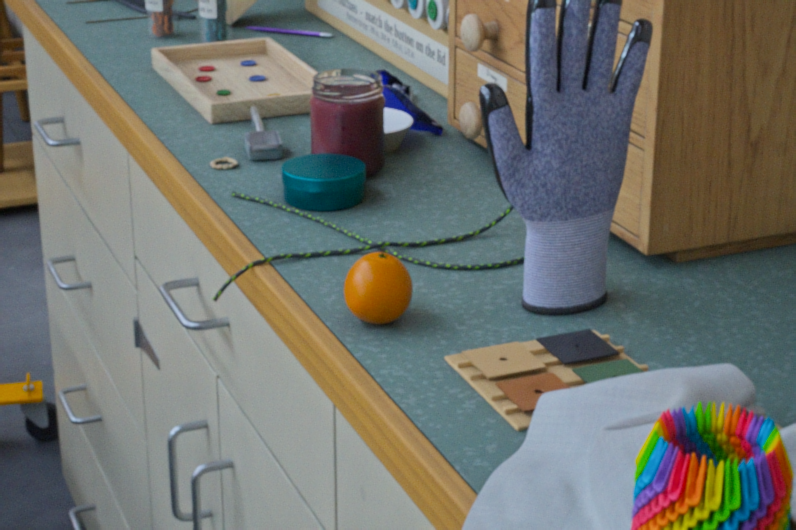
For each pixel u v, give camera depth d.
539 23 1.069
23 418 2.927
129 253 1.777
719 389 0.924
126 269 1.806
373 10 1.828
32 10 2.051
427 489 0.941
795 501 0.855
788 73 1.213
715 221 1.235
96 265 1.982
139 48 1.866
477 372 1.041
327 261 1.241
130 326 1.832
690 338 1.108
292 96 1.604
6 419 2.923
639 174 1.216
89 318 2.087
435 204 1.364
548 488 0.903
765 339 1.107
